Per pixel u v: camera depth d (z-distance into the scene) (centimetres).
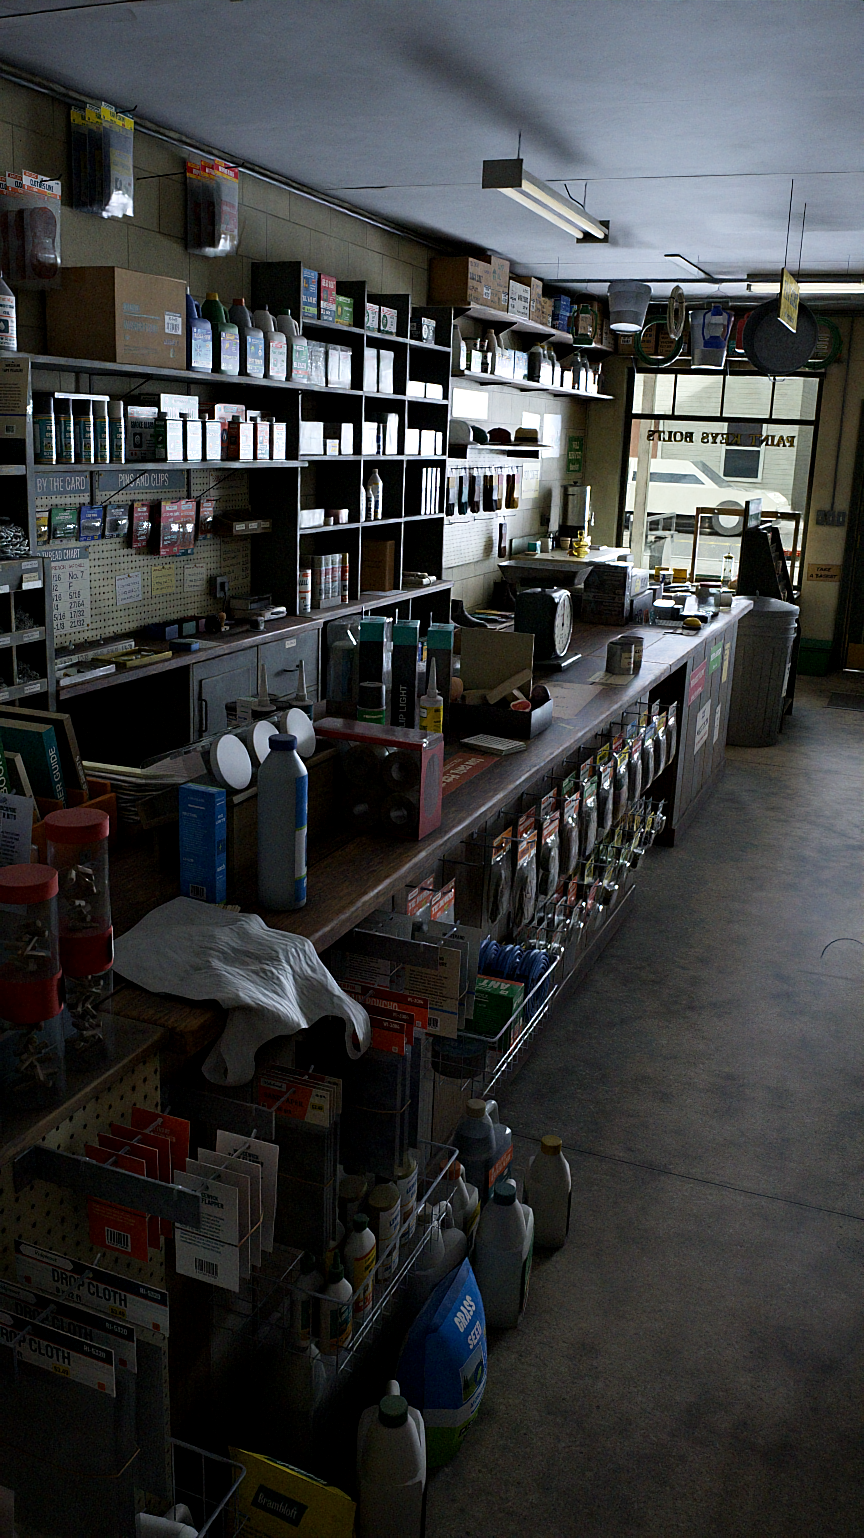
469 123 429.0
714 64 349.1
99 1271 129.0
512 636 343.6
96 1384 119.3
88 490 436.1
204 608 518.1
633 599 545.5
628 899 461.7
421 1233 233.0
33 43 352.0
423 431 658.6
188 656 445.3
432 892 247.1
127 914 200.0
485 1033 253.5
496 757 307.5
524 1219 249.0
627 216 594.2
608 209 578.4
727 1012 386.5
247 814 215.0
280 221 537.2
